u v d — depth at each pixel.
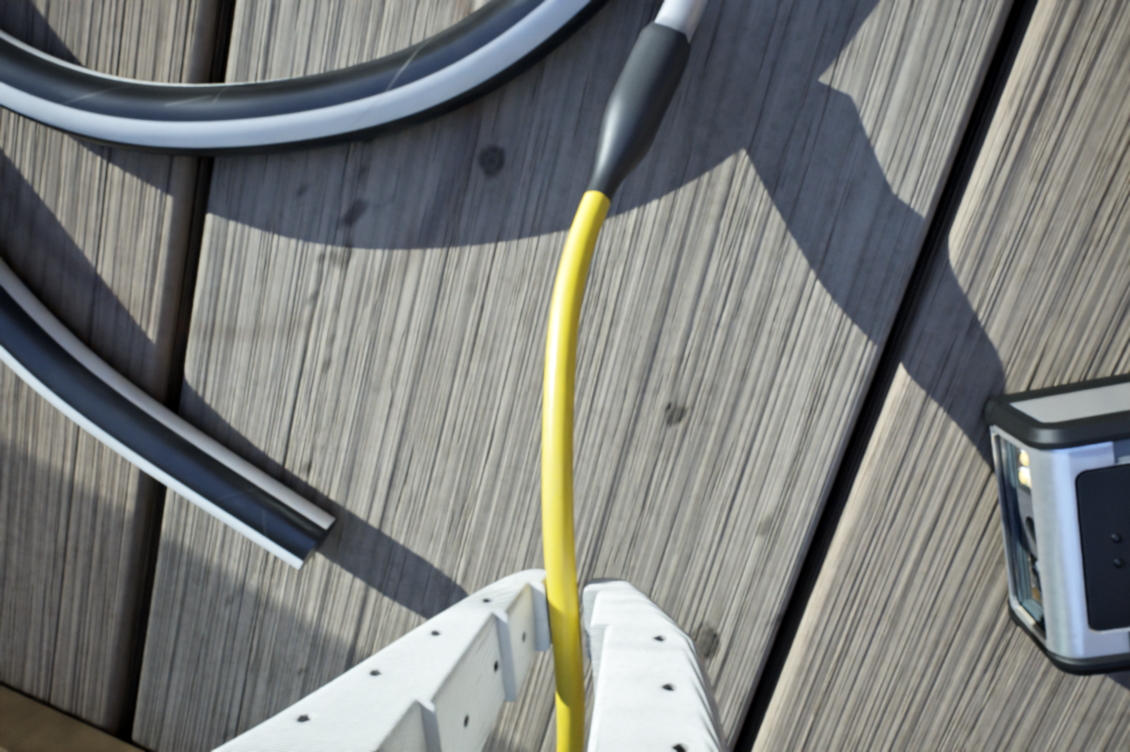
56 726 0.195
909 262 0.156
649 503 0.172
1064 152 0.148
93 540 0.189
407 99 0.145
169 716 0.199
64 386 0.164
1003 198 0.151
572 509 0.111
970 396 0.160
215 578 0.188
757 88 0.151
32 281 0.175
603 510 0.174
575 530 0.176
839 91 0.149
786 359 0.162
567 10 0.139
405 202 0.163
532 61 0.145
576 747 0.127
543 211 0.160
